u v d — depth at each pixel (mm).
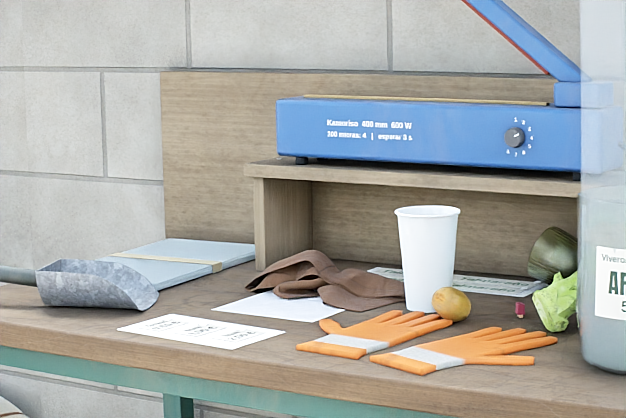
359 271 2198
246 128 2525
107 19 2693
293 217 2429
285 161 2369
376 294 2153
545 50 2096
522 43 2114
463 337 1886
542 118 2082
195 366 1879
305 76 2447
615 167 2092
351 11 2415
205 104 2564
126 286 2169
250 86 2508
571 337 1895
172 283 2273
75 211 2799
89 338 1971
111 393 2814
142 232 2717
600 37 2188
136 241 2727
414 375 1738
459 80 2295
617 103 2159
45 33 2780
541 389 1661
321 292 2149
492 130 2127
